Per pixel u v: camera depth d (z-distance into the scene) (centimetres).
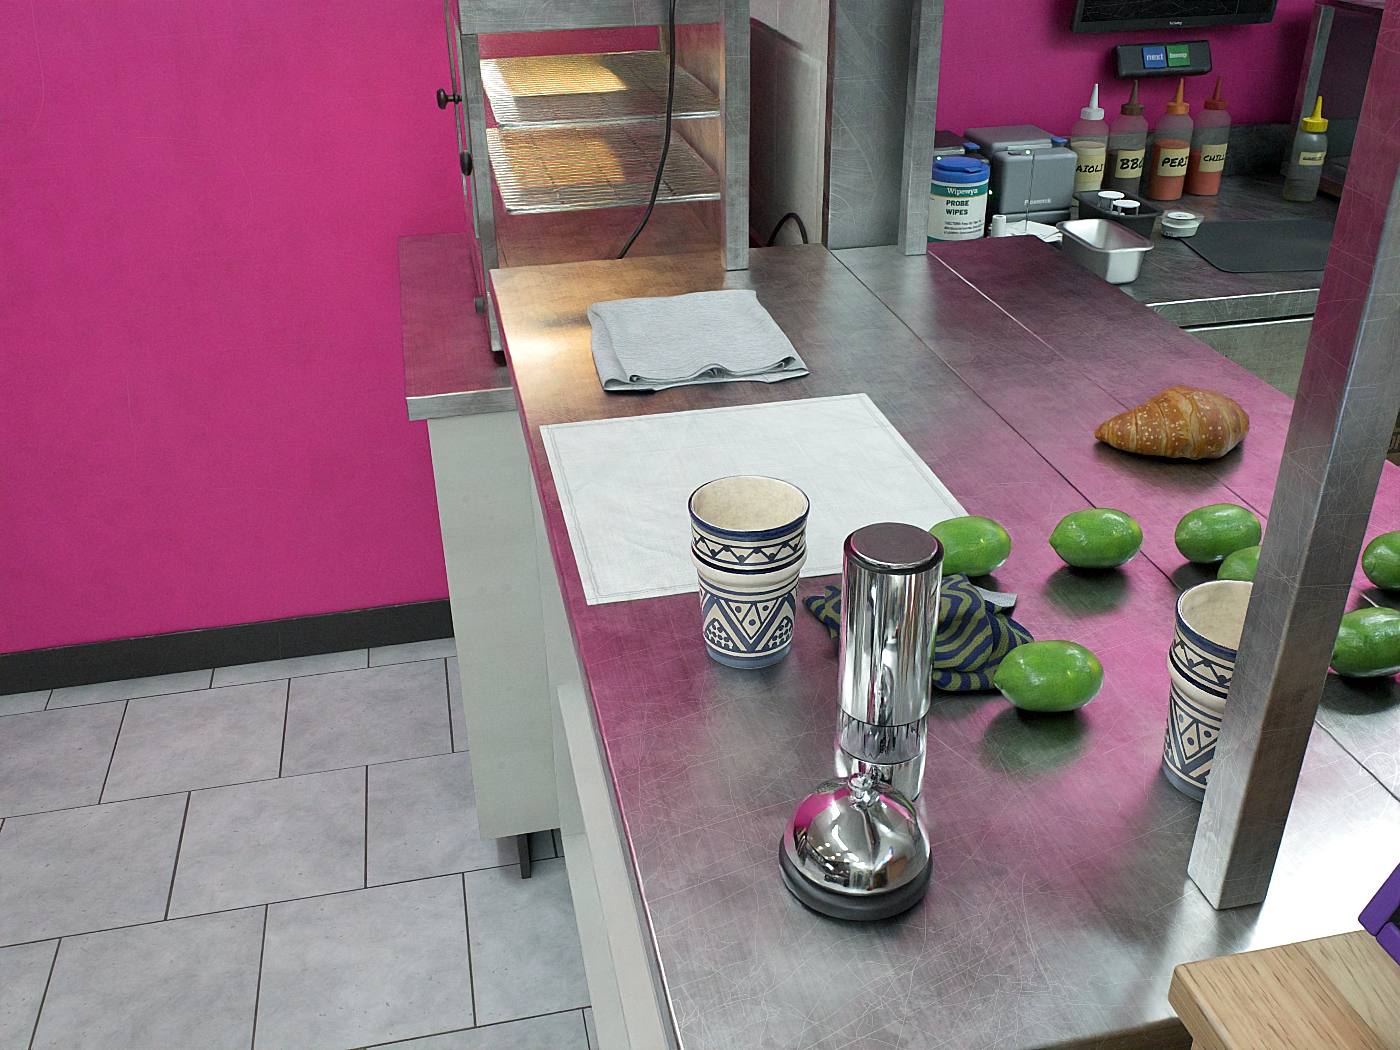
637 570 99.8
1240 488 110.1
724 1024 62.5
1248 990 52.9
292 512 263.0
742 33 150.7
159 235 232.2
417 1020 194.2
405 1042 190.8
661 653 90.1
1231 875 67.1
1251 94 263.6
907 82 163.1
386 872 221.6
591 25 166.5
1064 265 163.9
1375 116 50.2
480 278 192.6
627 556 101.7
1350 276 52.7
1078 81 254.6
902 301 153.0
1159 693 85.1
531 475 179.5
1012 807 75.7
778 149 190.7
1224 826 66.5
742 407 126.6
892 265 165.1
